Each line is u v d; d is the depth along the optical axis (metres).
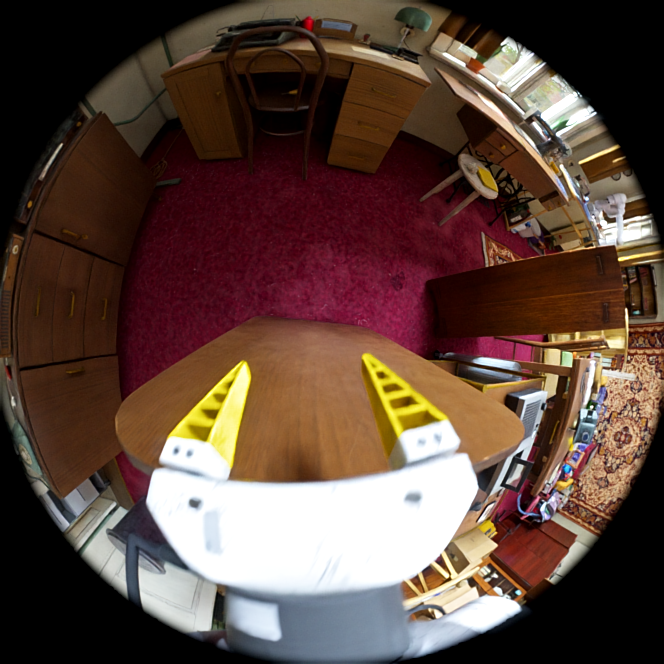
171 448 0.059
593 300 0.236
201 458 0.059
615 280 0.141
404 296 1.086
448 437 0.067
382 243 1.065
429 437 0.069
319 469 0.135
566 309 0.345
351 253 1.032
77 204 0.224
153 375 0.833
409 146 1.126
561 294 0.356
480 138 0.536
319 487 0.050
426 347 1.112
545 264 0.395
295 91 0.495
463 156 0.686
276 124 0.943
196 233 0.880
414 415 0.086
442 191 1.163
